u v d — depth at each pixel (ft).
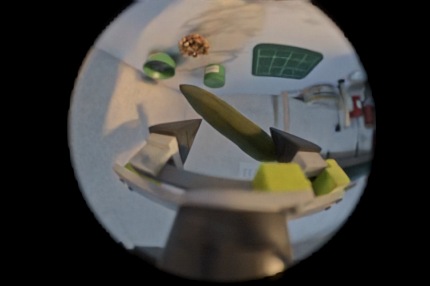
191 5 0.282
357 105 0.696
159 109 1.431
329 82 0.792
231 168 1.901
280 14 0.289
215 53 0.785
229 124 0.316
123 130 0.823
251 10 0.316
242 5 0.289
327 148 1.388
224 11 0.344
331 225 0.955
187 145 0.268
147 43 0.513
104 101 0.549
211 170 2.000
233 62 0.919
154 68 0.795
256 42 0.599
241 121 0.317
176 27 0.439
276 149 0.277
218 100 0.344
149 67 0.750
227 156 1.932
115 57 0.526
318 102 1.079
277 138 0.286
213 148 2.008
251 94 1.867
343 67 0.431
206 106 0.343
